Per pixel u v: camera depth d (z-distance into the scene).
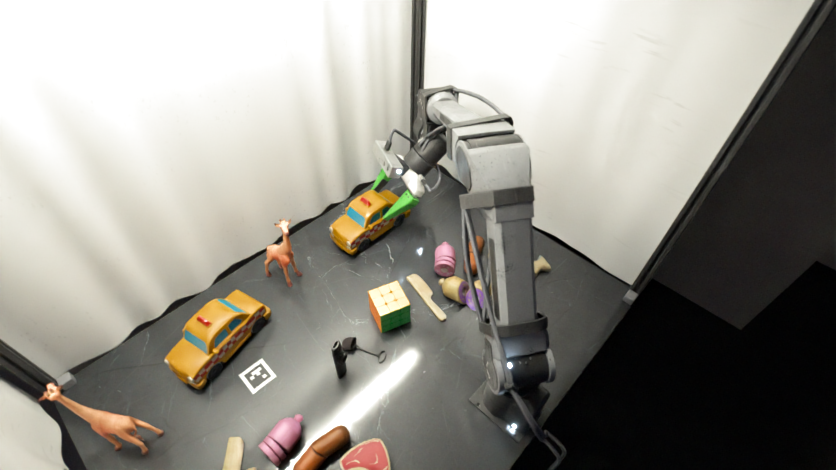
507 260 0.545
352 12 0.751
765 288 1.589
